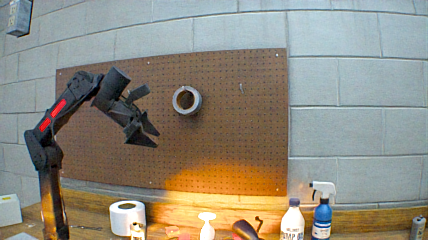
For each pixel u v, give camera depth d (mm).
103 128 1146
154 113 1078
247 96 982
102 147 1151
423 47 816
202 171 1035
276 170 963
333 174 933
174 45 1073
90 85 582
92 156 1168
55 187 638
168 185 1074
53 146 657
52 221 619
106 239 892
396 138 864
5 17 1379
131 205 1041
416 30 819
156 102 1074
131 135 573
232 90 995
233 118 998
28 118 1317
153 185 1092
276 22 967
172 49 1076
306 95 951
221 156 1014
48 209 619
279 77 949
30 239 768
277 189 962
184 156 1052
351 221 879
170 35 1076
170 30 1076
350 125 912
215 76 1009
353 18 889
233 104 996
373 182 891
